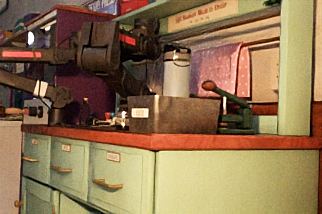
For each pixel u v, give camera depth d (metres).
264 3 1.252
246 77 1.426
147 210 0.933
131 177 0.990
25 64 2.330
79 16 1.982
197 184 0.990
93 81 2.019
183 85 1.213
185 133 0.988
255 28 1.520
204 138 0.985
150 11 1.750
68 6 1.943
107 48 0.977
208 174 1.007
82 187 1.227
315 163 1.218
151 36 1.272
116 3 2.099
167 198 0.944
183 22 1.716
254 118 1.366
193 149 0.974
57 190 1.432
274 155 1.128
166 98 0.950
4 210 2.575
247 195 1.075
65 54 1.467
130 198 0.989
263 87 1.476
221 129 1.104
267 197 1.113
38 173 1.571
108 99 2.062
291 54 1.163
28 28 2.312
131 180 0.989
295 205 1.172
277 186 1.134
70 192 1.308
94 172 1.162
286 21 1.162
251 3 1.400
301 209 1.186
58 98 1.456
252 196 1.084
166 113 0.953
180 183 0.964
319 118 1.248
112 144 1.084
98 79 2.033
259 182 1.098
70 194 1.310
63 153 1.365
